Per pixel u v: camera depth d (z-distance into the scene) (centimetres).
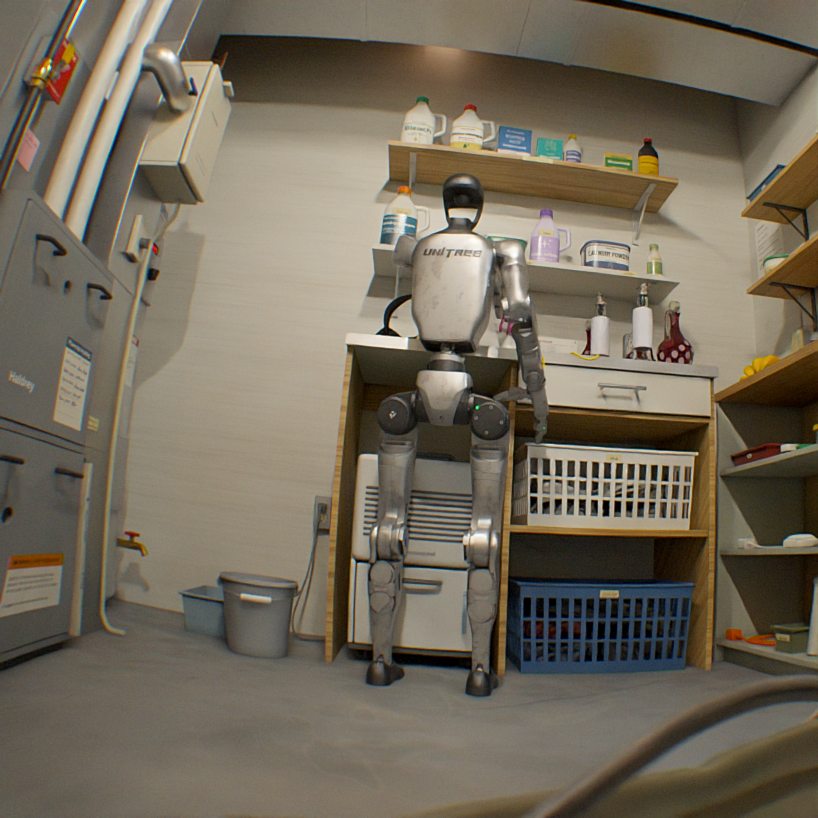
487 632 149.4
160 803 58.2
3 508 92.1
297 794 67.4
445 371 164.8
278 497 213.3
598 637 201.0
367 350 190.0
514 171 247.2
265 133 249.6
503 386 208.3
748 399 214.7
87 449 128.6
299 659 157.1
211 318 225.0
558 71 286.2
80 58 124.0
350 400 188.4
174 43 162.4
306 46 264.9
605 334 216.4
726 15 211.0
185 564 198.6
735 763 20.6
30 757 65.9
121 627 144.6
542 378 174.4
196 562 199.8
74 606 115.5
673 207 277.6
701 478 202.2
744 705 19.1
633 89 291.8
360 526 175.8
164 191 165.9
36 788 59.7
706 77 244.5
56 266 108.1
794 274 216.2
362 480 179.6
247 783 67.5
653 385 199.2
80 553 119.3
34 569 101.1
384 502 161.3
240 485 211.4
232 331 225.6
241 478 212.1
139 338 195.2
